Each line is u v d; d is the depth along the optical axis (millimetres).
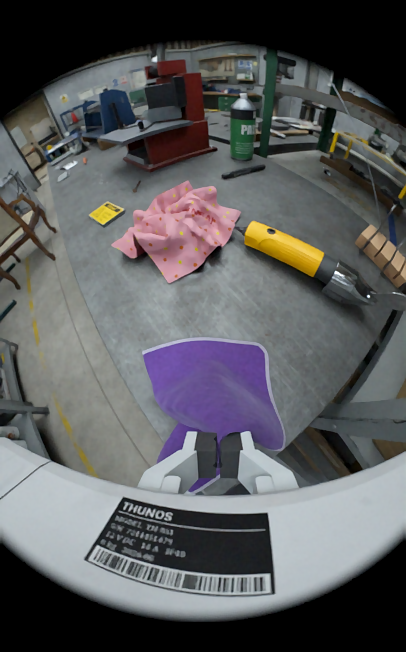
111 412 1011
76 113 1739
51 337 1212
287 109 1683
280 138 513
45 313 1295
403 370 239
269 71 176
